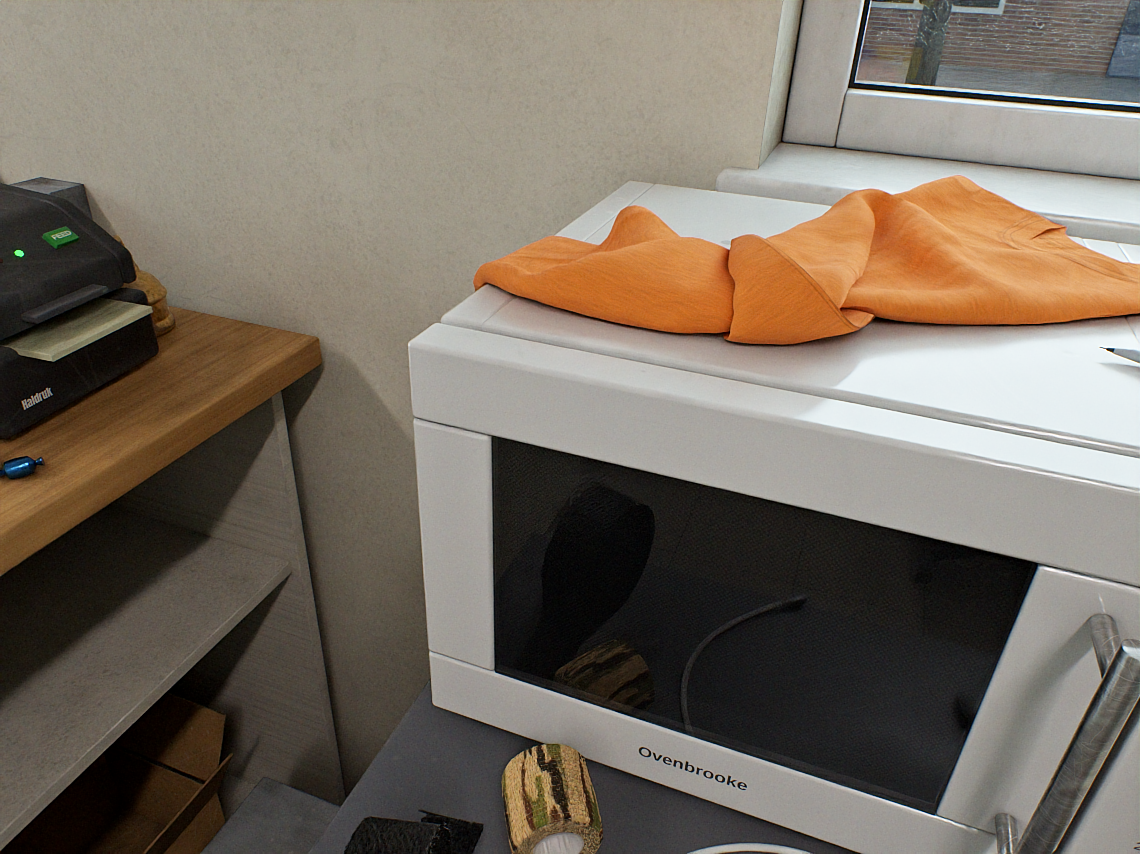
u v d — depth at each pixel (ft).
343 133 2.662
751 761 1.453
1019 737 1.227
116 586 3.304
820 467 1.139
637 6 2.172
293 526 3.375
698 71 2.192
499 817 1.553
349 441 3.297
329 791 4.251
